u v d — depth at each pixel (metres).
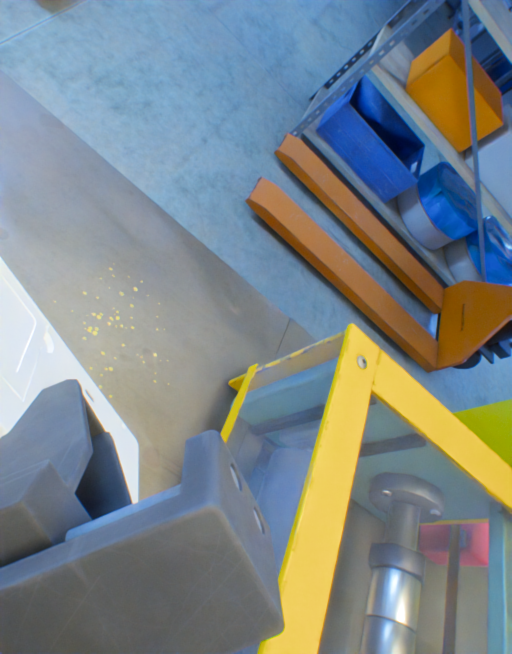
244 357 0.383
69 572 0.065
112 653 0.070
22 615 0.067
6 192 0.309
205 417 0.339
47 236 0.315
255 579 0.068
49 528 0.078
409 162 2.422
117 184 0.367
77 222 0.333
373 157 2.183
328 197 2.088
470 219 2.309
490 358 2.178
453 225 2.276
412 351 2.071
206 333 0.368
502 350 2.187
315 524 0.198
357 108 2.396
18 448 0.116
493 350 2.205
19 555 0.077
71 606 0.067
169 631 0.069
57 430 0.116
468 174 2.053
